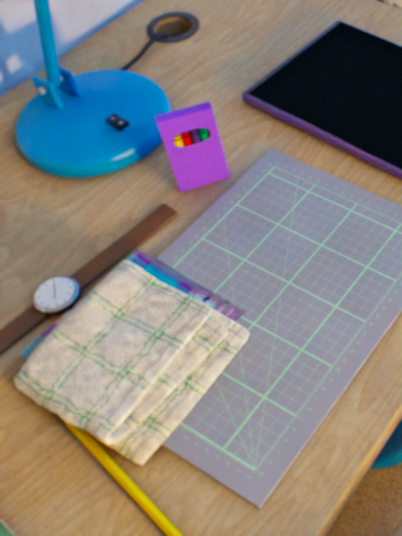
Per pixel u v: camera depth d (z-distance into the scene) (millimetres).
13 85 839
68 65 850
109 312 594
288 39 883
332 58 836
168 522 503
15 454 542
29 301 632
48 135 742
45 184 724
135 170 737
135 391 551
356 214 693
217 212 695
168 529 499
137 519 511
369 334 606
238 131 775
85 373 560
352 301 628
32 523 509
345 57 837
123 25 903
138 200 710
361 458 539
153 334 582
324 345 599
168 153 677
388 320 615
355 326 611
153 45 875
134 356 569
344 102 785
